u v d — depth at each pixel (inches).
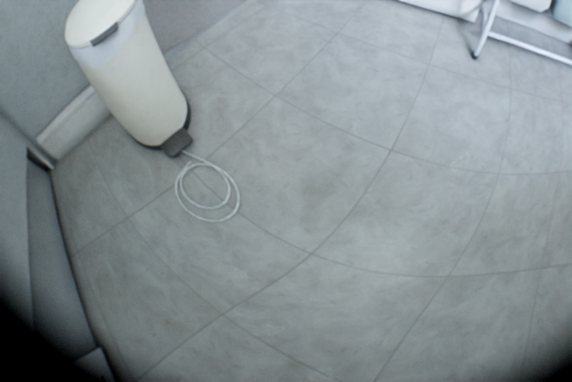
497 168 13.09
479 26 34.22
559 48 25.67
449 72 26.45
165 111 16.27
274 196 14.31
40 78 6.03
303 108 23.16
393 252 8.16
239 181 15.20
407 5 40.14
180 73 25.96
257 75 26.94
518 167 11.67
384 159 17.63
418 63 28.32
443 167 15.62
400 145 18.78
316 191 15.04
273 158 17.88
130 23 12.94
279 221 11.98
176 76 25.41
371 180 15.80
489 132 17.58
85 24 9.43
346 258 8.26
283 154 18.34
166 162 14.80
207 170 15.50
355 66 28.41
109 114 16.84
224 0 41.58
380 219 11.96
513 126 16.97
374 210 12.93
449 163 15.83
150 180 11.92
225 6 39.86
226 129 20.11
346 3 40.75
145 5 39.83
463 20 35.90
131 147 14.47
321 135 20.34
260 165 17.06
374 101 23.77
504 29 32.95
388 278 5.04
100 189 6.06
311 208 13.45
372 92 24.86
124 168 11.39
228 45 31.30
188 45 30.73
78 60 8.98
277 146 19.07
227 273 4.72
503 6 35.29
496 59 27.18
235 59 29.05
